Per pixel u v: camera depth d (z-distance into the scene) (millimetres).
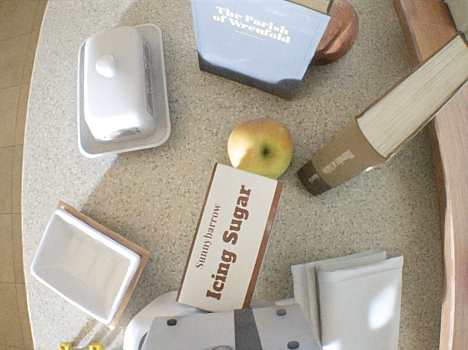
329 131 423
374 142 221
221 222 239
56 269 363
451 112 354
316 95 430
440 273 396
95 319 381
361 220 406
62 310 381
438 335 382
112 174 410
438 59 233
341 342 323
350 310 325
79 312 382
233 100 427
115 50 369
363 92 433
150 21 444
